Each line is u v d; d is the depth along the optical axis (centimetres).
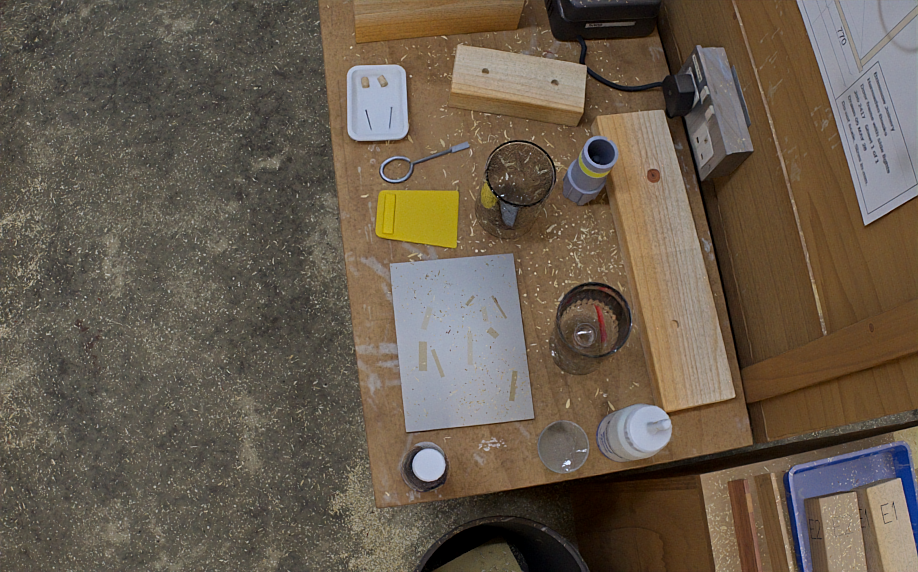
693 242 99.7
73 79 193.1
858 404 76.6
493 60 102.4
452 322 97.1
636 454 86.1
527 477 94.0
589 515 159.9
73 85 192.7
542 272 100.5
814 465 98.5
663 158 102.3
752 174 93.1
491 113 105.5
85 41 196.1
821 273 81.4
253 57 198.2
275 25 201.0
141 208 185.9
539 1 110.6
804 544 98.9
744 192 95.8
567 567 140.3
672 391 94.7
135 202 186.2
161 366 177.0
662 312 97.1
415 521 173.2
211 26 199.6
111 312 179.1
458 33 107.9
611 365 98.2
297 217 188.4
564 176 102.4
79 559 164.4
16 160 186.4
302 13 202.5
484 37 108.3
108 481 169.5
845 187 74.9
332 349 181.3
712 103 92.7
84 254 182.0
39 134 188.6
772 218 89.6
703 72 93.7
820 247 81.0
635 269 98.2
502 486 93.5
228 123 193.1
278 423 176.1
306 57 199.2
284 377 178.8
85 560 164.5
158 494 169.8
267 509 171.2
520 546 168.6
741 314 101.7
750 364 100.5
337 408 178.1
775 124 86.9
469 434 94.8
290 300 183.3
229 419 175.4
